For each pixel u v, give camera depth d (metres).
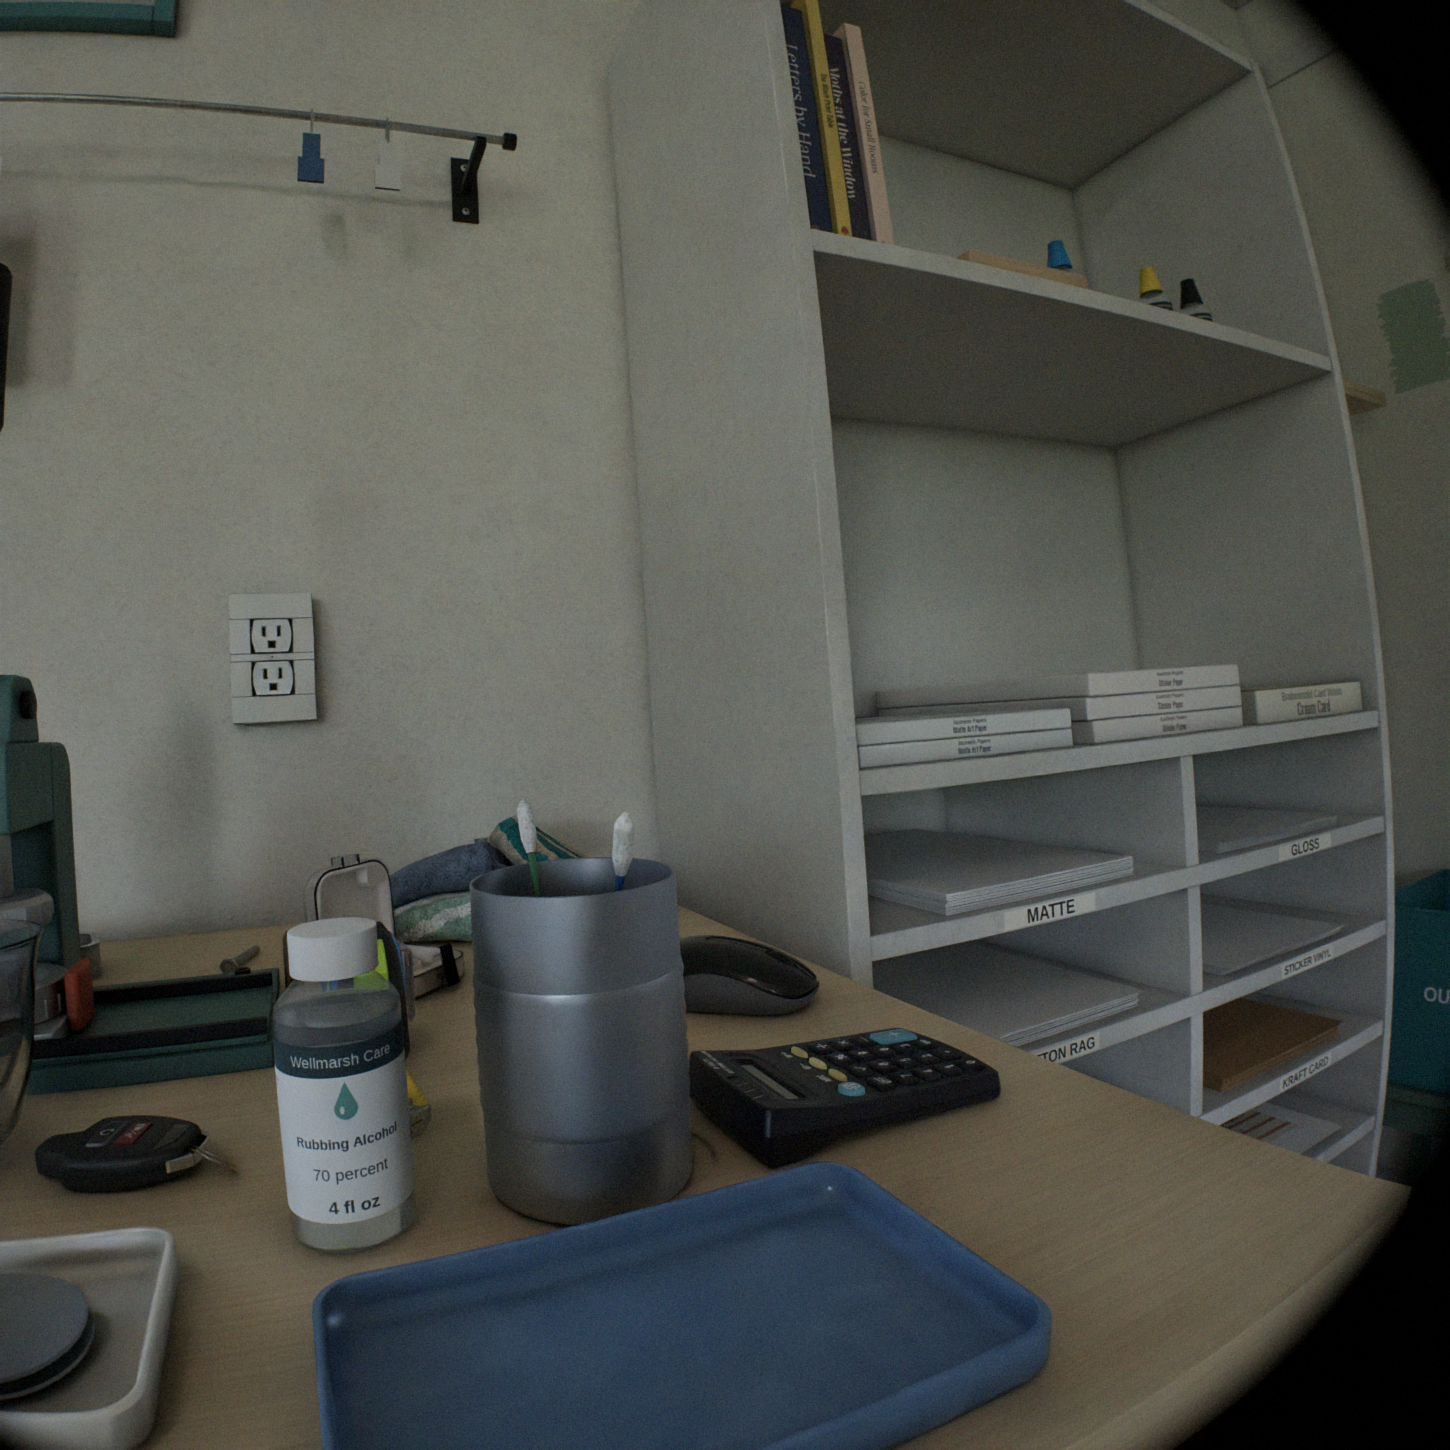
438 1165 0.310
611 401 0.902
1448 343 1.203
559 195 0.901
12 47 0.720
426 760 0.809
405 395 0.829
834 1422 0.156
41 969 0.443
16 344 0.713
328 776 0.778
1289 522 0.907
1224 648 0.994
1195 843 0.699
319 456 0.797
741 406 0.679
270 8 0.809
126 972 0.595
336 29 0.831
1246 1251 0.206
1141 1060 0.731
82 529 0.723
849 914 0.569
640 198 0.851
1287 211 0.863
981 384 0.885
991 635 1.029
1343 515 0.846
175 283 0.763
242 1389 0.190
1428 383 1.253
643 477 0.874
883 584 0.980
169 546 0.747
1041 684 0.727
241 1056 0.407
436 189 0.855
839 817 0.575
